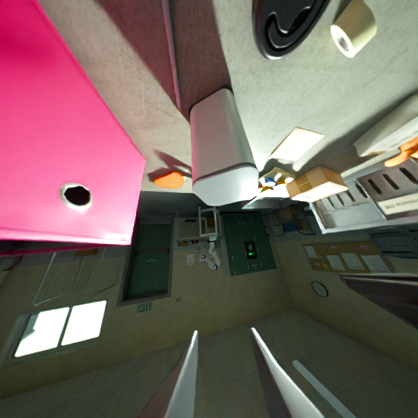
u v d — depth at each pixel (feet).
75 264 7.924
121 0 0.426
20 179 0.338
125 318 7.463
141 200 7.229
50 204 0.398
